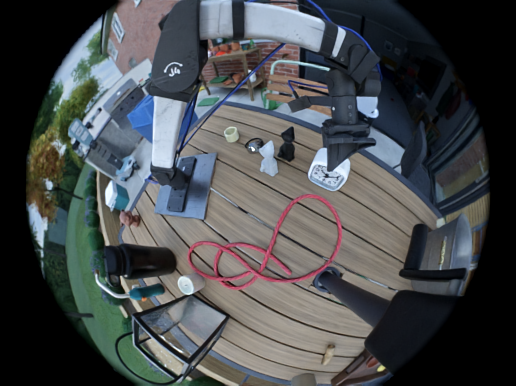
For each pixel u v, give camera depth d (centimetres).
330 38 7.7
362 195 31.6
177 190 38.2
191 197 37.6
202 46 11.1
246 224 33.5
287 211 32.6
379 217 28.0
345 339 14.5
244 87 156.4
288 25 7.3
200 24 5.6
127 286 54.3
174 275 29.3
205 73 207.6
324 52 9.9
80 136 53.7
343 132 21.5
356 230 28.3
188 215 35.4
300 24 7.0
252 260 29.7
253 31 8.1
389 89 185.9
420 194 26.1
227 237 32.7
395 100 161.7
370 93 15.6
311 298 23.5
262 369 12.9
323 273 26.5
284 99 66.9
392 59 167.0
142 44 126.3
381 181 32.0
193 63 9.4
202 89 226.5
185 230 34.8
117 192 116.9
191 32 5.8
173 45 6.4
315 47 9.8
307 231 30.6
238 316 23.5
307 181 35.8
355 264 24.8
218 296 26.3
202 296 26.5
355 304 10.0
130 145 171.5
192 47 7.5
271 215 33.6
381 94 170.1
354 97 16.3
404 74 127.0
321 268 25.6
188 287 23.4
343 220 30.0
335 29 6.2
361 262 24.6
